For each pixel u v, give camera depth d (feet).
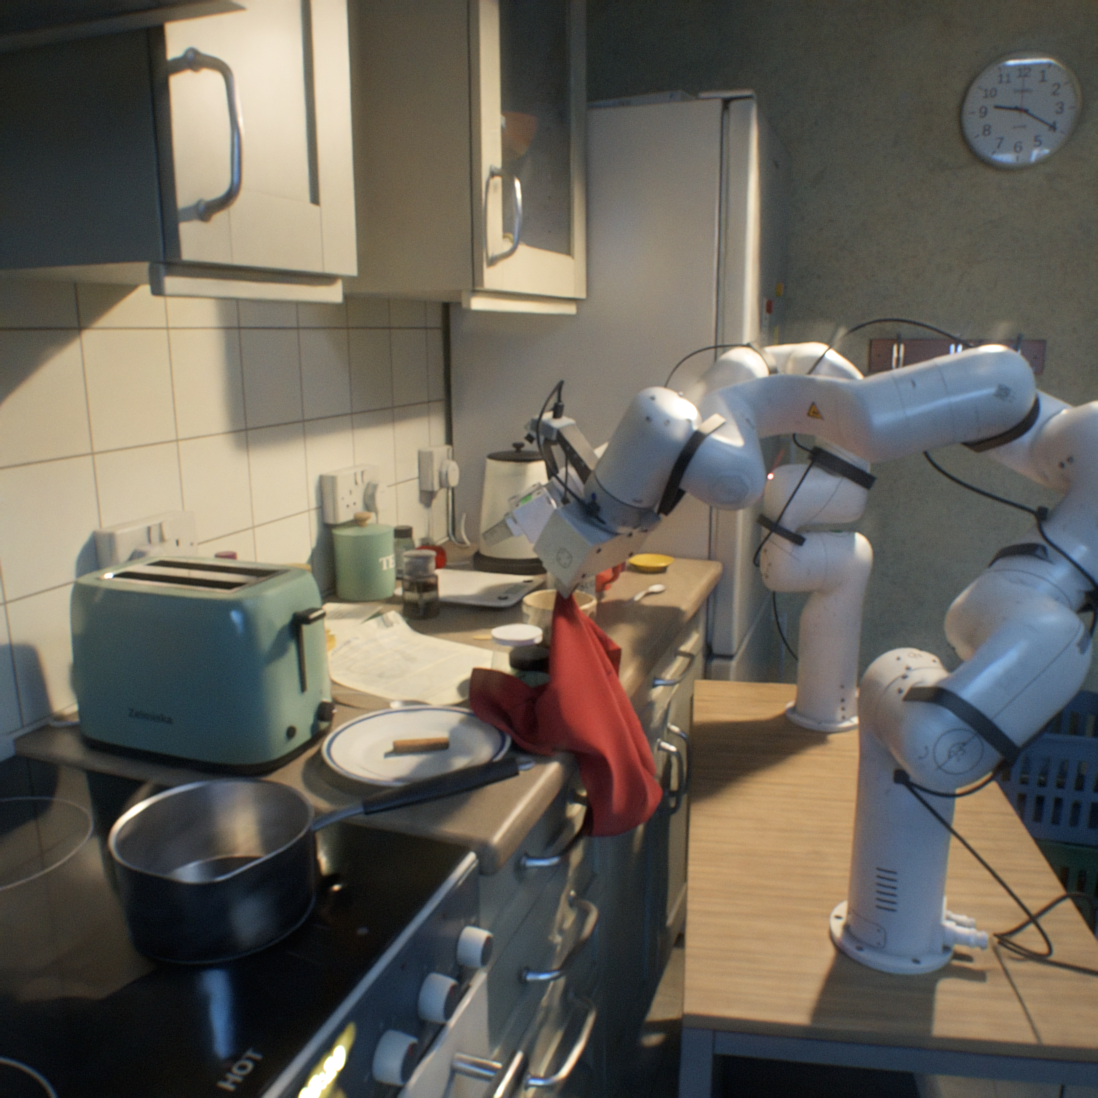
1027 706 2.650
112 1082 1.870
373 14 4.587
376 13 4.581
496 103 4.661
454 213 4.663
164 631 3.150
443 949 2.569
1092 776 6.631
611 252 6.100
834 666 4.938
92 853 2.724
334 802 3.033
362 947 2.306
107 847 2.757
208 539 4.484
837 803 4.209
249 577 3.339
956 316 7.333
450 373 6.828
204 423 4.397
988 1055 2.783
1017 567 2.888
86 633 3.284
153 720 3.241
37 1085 1.857
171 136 2.644
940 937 3.096
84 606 3.271
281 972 2.212
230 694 3.125
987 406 2.858
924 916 3.075
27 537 3.521
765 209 6.239
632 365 6.211
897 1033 2.807
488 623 4.909
